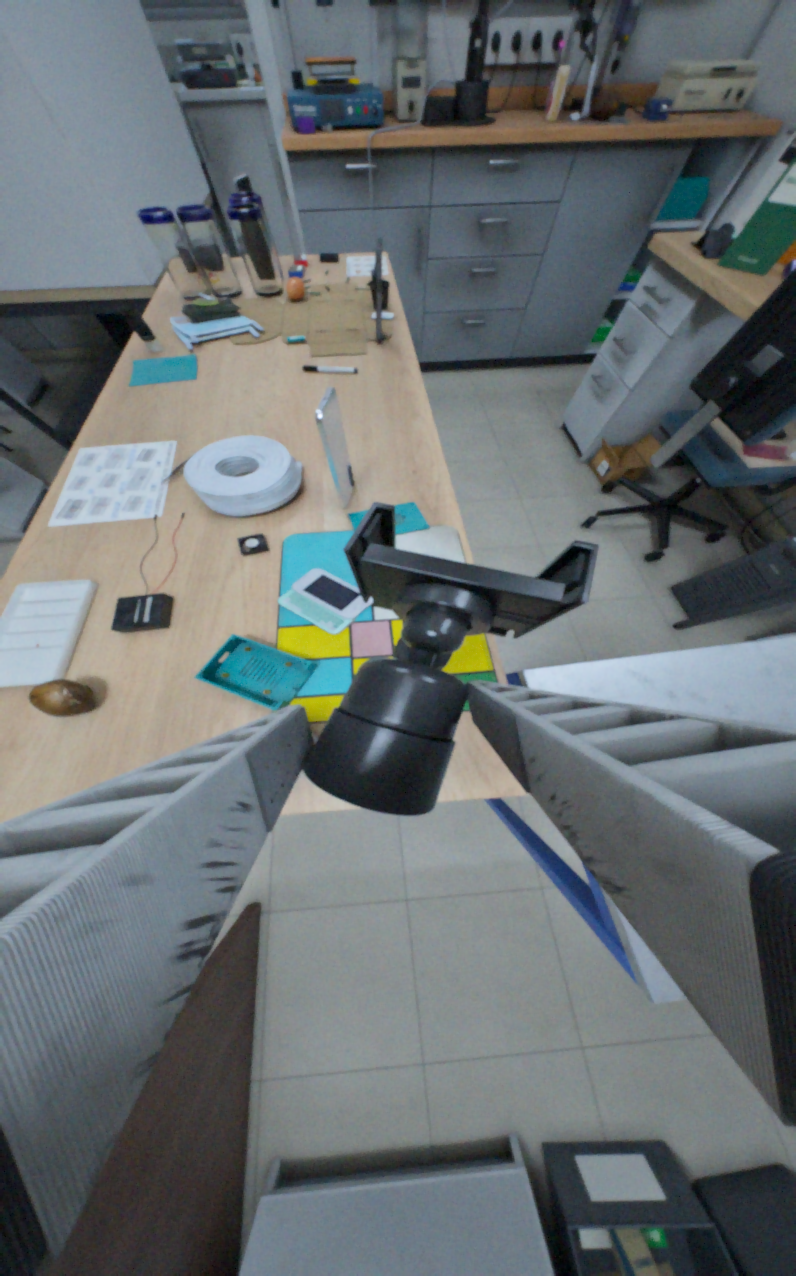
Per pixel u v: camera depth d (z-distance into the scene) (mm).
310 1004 733
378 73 1190
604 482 1475
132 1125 418
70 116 682
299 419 562
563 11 1105
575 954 767
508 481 1510
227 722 328
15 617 377
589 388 1409
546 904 810
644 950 232
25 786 303
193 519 456
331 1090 676
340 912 806
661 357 1082
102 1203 372
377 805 62
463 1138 646
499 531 1371
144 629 369
